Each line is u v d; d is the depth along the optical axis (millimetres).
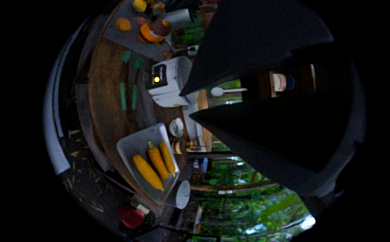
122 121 206
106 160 363
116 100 188
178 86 285
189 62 332
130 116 238
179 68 263
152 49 322
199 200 1911
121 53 172
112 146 160
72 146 207
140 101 286
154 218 614
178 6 124
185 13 241
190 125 1299
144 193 198
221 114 54
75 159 195
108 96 161
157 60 375
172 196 455
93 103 119
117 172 569
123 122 210
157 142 353
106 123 154
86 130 272
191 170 2672
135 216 376
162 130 387
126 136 194
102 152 330
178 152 430
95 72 109
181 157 559
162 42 332
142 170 206
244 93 514
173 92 302
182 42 2501
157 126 367
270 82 302
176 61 270
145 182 224
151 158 268
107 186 364
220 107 67
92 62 92
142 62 234
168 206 1060
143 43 254
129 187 268
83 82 240
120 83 185
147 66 312
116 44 140
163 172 290
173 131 443
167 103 354
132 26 159
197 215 1000
